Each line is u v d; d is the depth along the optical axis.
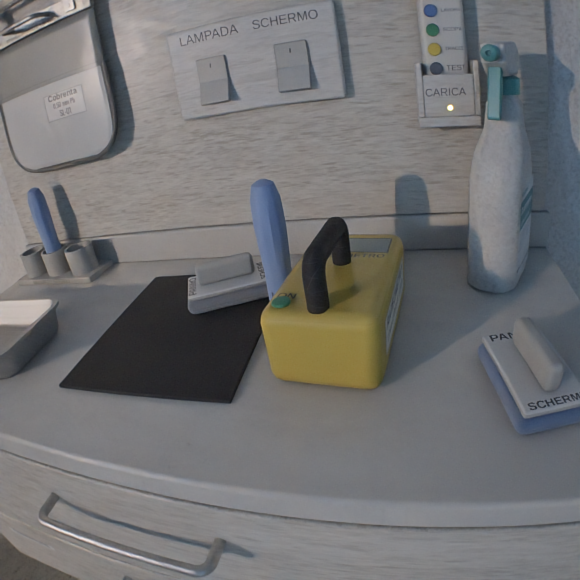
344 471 0.281
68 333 0.510
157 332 0.473
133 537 0.382
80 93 0.538
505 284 0.433
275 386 0.373
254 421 0.338
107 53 0.523
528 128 0.457
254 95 0.504
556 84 0.433
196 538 0.340
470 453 0.274
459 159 0.498
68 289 0.636
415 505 0.248
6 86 0.556
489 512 0.236
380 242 0.426
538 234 0.513
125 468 0.307
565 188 0.492
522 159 0.381
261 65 0.483
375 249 0.413
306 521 0.284
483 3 0.398
